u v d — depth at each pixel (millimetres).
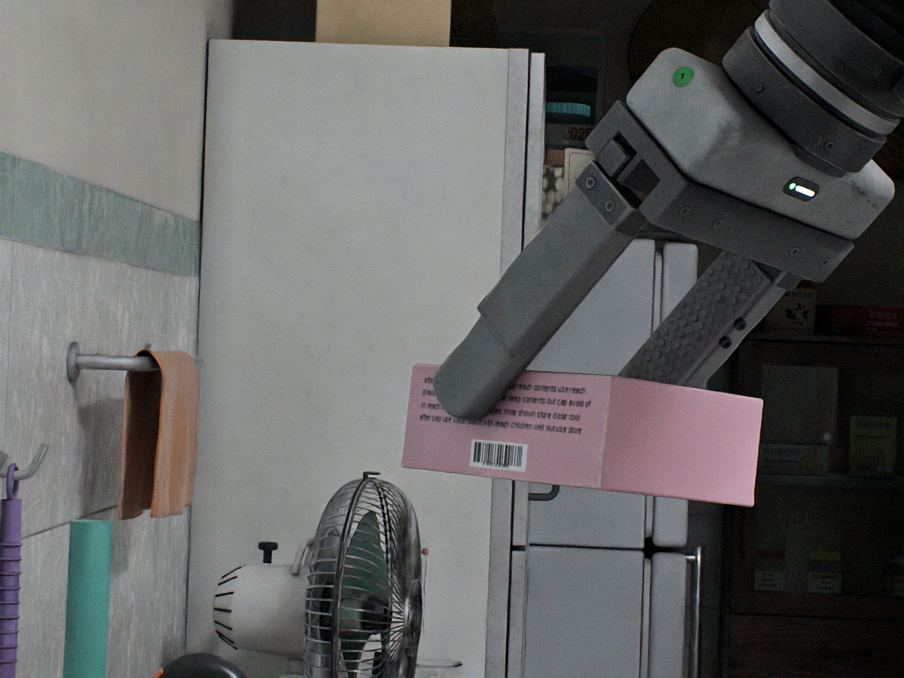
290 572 2822
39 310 2153
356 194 3092
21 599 2127
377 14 3124
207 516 3097
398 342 3088
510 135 3083
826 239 920
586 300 3687
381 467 3088
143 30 2643
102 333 2453
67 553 2321
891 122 875
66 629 1586
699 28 6637
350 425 3090
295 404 3093
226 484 3096
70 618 1583
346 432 3090
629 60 6768
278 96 3098
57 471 2258
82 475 2379
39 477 2180
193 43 2998
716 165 851
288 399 3094
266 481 3094
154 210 2738
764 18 878
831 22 851
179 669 2090
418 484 3086
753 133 851
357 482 2805
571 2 6805
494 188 3085
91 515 2433
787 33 866
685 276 3681
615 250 875
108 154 2466
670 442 883
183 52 2923
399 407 3087
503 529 3079
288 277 3095
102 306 2448
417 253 3088
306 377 3093
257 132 3098
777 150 864
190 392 2518
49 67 2172
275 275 3096
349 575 2773
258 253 3097
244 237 3098
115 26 2480
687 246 3683
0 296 2001
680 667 3680
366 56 3093
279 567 2835
